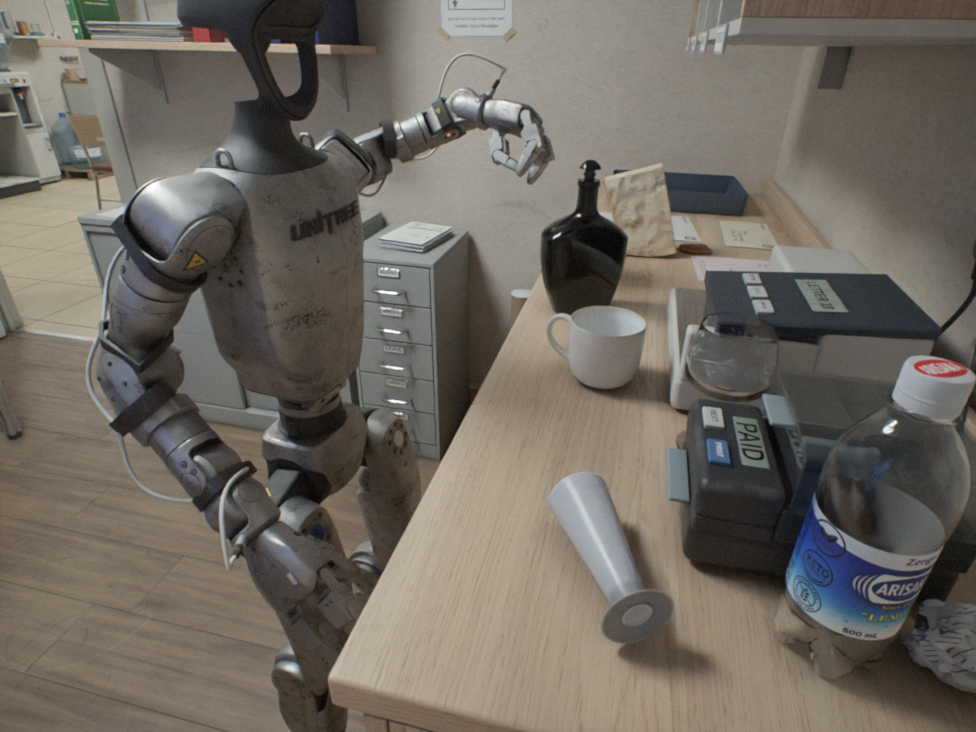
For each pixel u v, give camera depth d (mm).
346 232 718
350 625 616
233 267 642
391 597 444
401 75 1819
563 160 1822
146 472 1929
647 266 1132
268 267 633
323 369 748
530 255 1990
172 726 1218
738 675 394
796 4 455
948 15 437
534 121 923
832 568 357
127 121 2115
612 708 372
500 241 1992
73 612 1455
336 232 699
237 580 1550
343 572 684
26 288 3318
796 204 1435
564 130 1781
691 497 474
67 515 1749
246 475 656
